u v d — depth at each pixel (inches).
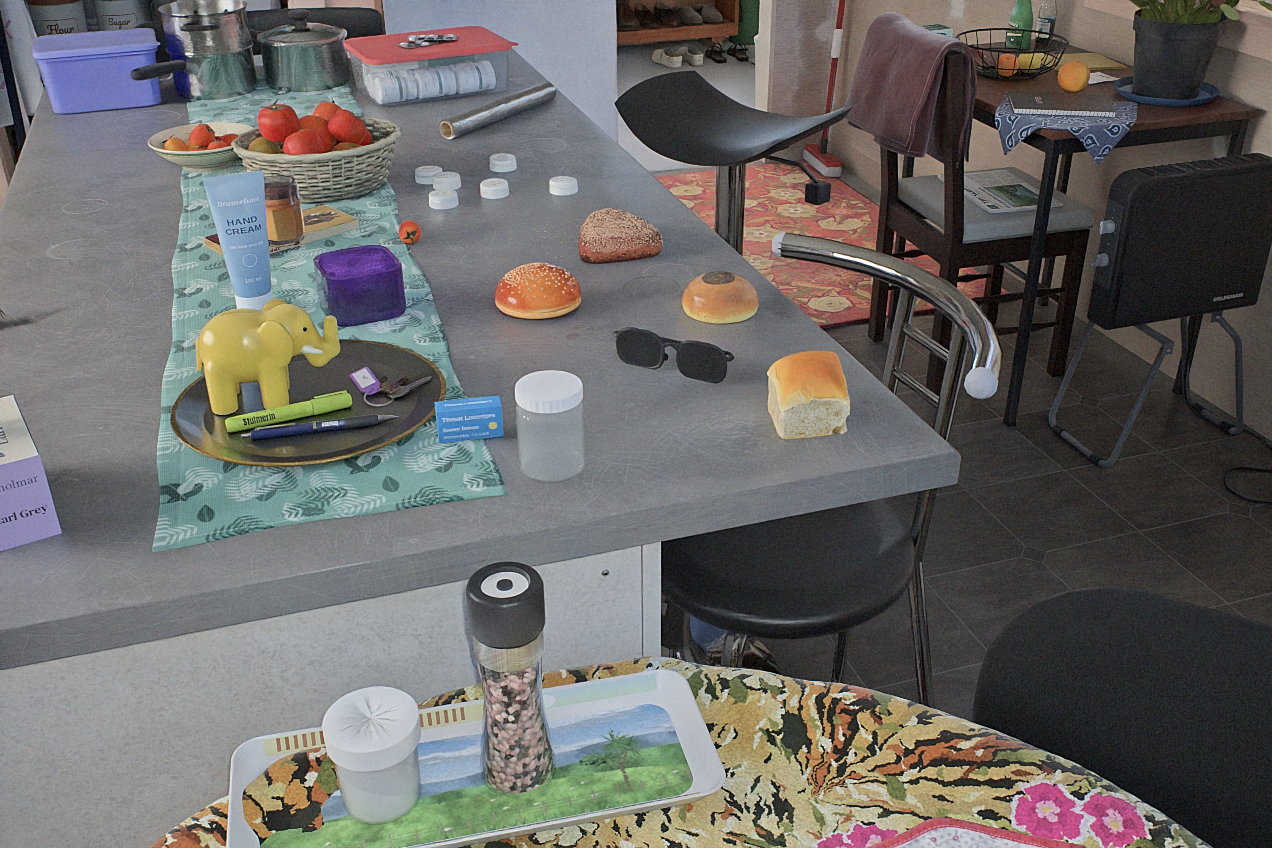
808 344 54.14
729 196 106.47
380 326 56.11
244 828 37.77
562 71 150.18
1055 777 38.98
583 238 62.28
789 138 95.91
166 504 43.25
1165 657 40.25
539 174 75.36
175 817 43.83
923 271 58.63
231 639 41.13
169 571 39.83
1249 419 119.97
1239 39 112.89
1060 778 38.93
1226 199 106.20
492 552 41.59
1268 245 110.19
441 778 39.80
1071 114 110.06
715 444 46.62
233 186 54.42
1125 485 111.10
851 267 61.48
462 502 43.25
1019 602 96.35
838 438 46.93
